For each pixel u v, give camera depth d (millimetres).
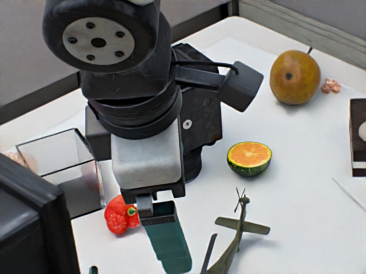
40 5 2484
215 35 1478
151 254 1052
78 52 583
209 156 1203
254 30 1483
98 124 696
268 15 2917
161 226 703
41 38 2529
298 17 2829
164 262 759
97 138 693
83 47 579
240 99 642
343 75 1348
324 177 1149
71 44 577
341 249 1037
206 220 1095
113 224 1068
